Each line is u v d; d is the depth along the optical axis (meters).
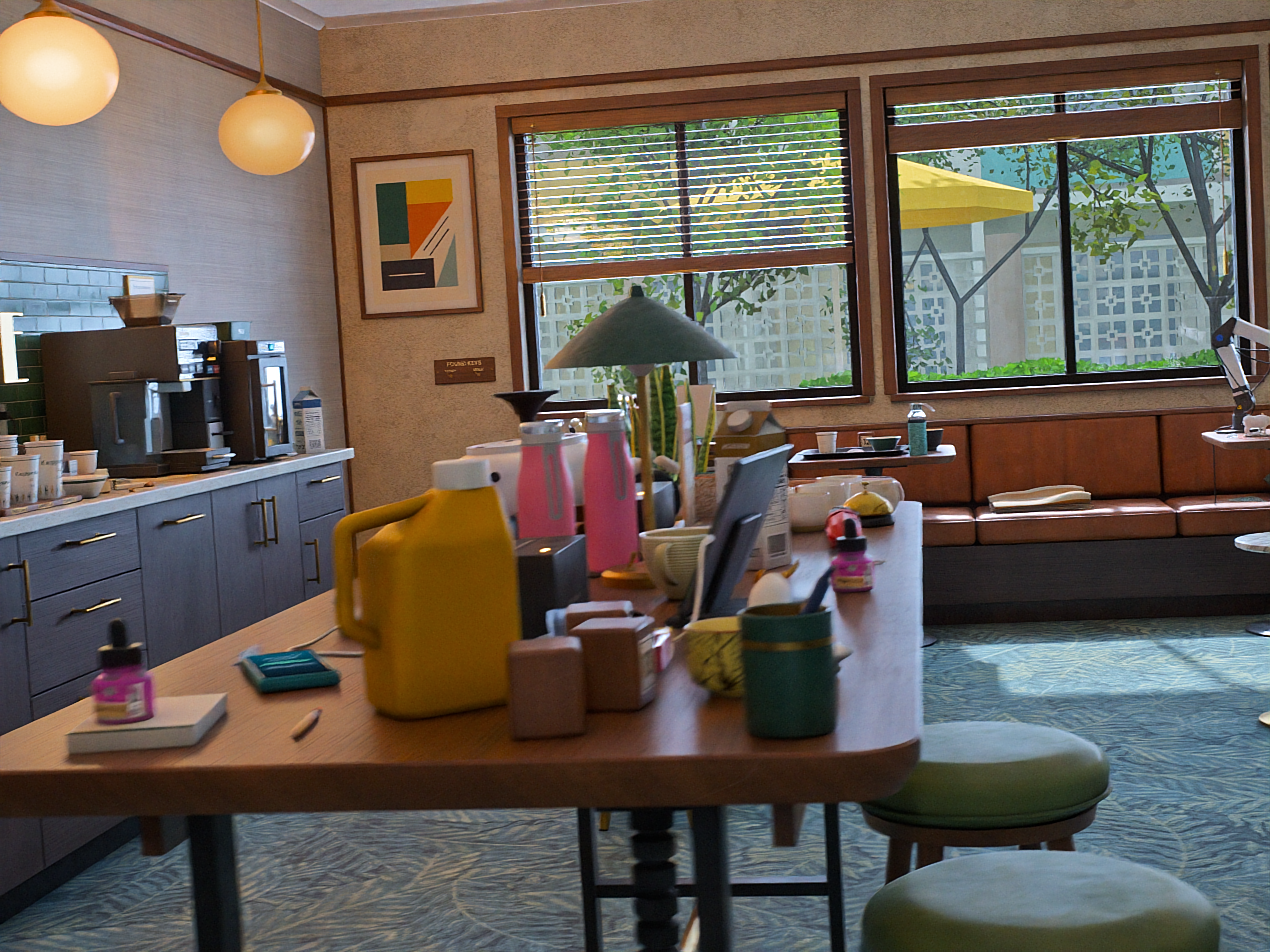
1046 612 7.386
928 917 1.711
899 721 1.448
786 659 1.397
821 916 3.813
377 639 1.580
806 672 1.399
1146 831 4.301
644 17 8.001
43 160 5.575
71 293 5.696
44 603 4.204
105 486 4.673
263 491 5.621
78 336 5.358
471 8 8.076
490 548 1.591
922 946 1.678
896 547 2.608
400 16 8.134
